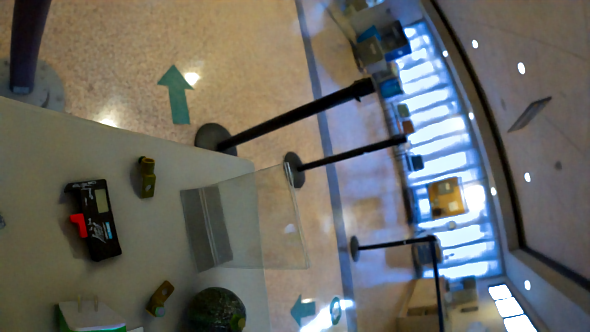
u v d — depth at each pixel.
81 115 0.836
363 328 2.548
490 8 3.440
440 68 7.537
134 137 0.356
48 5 0.358
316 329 1.787
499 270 5.388
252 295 0.469
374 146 1.764
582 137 1.895
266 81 2.184
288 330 1.520
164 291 0.324
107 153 0.312
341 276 2.404
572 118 2.044
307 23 3.772
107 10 1.002
